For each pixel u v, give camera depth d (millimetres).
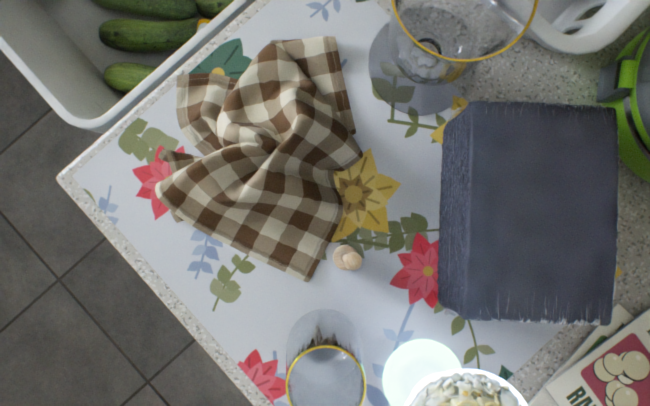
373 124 494
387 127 494
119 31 808
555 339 486
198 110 481
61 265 1397
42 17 794
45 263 1397
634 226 491
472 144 396
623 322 483
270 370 483
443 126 494
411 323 486
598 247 393
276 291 487
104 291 1394
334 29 498
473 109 401
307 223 485
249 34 497
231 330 485
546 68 497
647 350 478
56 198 1405
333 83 493
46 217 1402
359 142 493
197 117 483
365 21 498
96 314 1392
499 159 395
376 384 483
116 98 803
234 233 487
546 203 394
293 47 489
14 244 1399
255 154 448
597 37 407
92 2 859
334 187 489
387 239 489
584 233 393
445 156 476
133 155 492
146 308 1393
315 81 493
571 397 476
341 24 498
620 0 423
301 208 473
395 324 486
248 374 483
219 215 483
